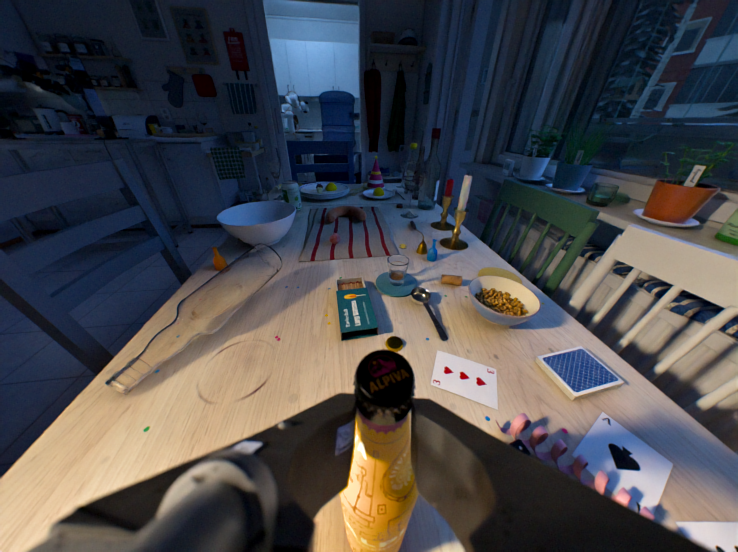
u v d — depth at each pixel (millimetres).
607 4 845
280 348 380
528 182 1073
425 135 2470
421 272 578
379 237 739
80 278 593
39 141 1635
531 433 260
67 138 1848
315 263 606
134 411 295
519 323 396
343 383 331
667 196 597
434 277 560
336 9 3531
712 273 397
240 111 2503
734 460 261
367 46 2418
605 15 858
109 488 234
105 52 2142
